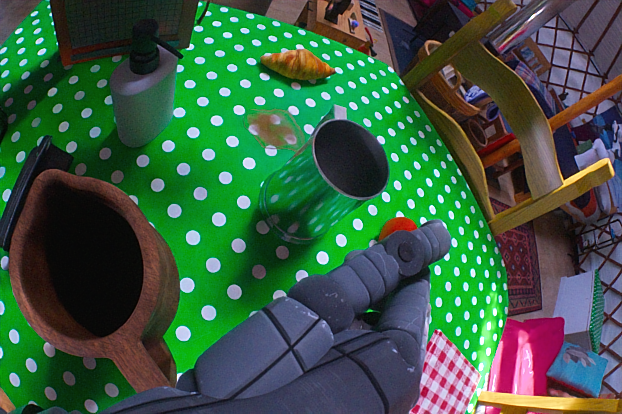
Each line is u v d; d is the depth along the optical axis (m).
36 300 0.115
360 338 0.066
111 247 0.267
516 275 1.879
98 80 0.324
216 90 0.404
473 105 1.409
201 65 0.407
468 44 0.494
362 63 0.577
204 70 0.407
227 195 0.363
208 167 0.363
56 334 0.109
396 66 1.985
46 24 0.293
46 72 0.283
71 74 0.305
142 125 0.295
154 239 0.154
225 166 0.374
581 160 1.964
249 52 0.456
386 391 0.056
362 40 1.241
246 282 0.339
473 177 0.631
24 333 0.193
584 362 1.062
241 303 0.328
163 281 0.170
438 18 1.892
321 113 0.474
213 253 0.333
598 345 1.574
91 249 0.242
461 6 2.803
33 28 0.279
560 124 1.150
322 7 1.215
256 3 1.065
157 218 0.316
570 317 1.871
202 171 0.358
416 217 0.491
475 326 0.479
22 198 0.203
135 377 0.125
